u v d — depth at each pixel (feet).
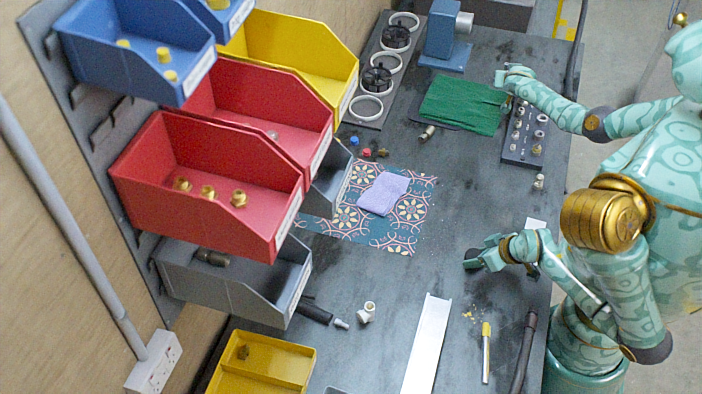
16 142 2.275
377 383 4.572
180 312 4.046
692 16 9.071
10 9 2.171
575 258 4.102
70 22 2.374
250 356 4.688
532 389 4.560
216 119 3.109
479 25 7.851
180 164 3.423
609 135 4.841
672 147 3.406
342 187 4.152
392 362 4.676
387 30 7.122
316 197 4.005
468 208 5.637
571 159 10.094
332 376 4.603
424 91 6.675
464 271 5.200
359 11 6.723
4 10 2.149
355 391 4.532
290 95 3.462
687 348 8.008
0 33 2.154
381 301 5.009
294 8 4.777
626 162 3.703
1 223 2.362
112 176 2.864
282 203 3.278
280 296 3.760
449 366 4.661
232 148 3.175
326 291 5.065
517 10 7.553
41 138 2.451
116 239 3.127
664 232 3.436
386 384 4.568
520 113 6.293
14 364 2.637
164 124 3.193
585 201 3.412
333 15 5.819
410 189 5.773
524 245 4.554
